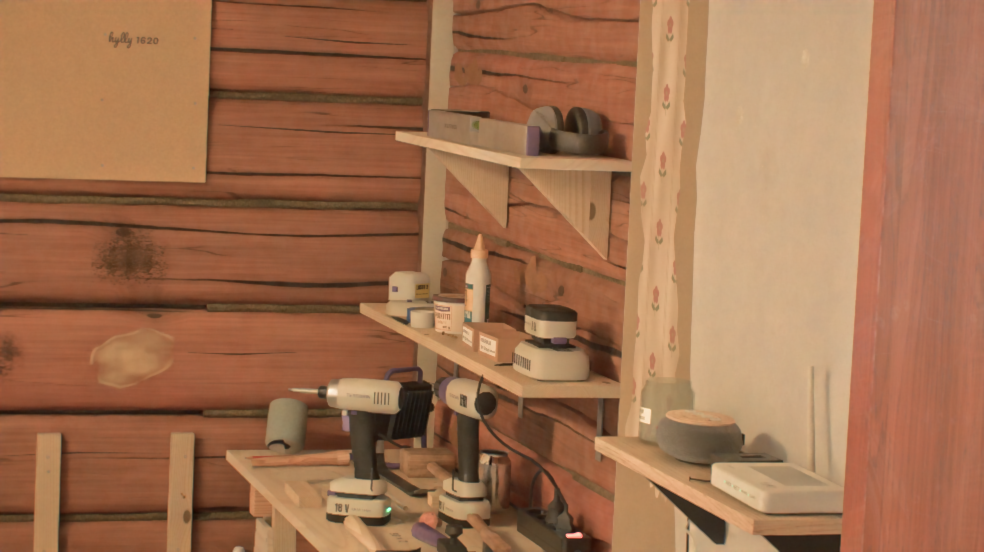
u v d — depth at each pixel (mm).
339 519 4525
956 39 2689
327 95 5310
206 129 5211
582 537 4289
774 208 3505
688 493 3288
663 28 3944
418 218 5383
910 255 2691
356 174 5326
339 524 4518
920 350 2712
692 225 3809
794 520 3091
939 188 2700
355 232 5341
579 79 4487
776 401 3487
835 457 3295
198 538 5315
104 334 5210
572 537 4285
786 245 3462
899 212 2678
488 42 5046
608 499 4329
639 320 4029
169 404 5273
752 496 3130
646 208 4006
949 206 2710
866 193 2693
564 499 4346
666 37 3930
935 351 2722
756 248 3566
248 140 5252
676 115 3882
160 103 5178
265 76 5249
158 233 5220
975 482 2769
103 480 5243
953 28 2686
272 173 5275
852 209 3256
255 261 5284
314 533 4429
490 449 4719
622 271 4242
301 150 5287
